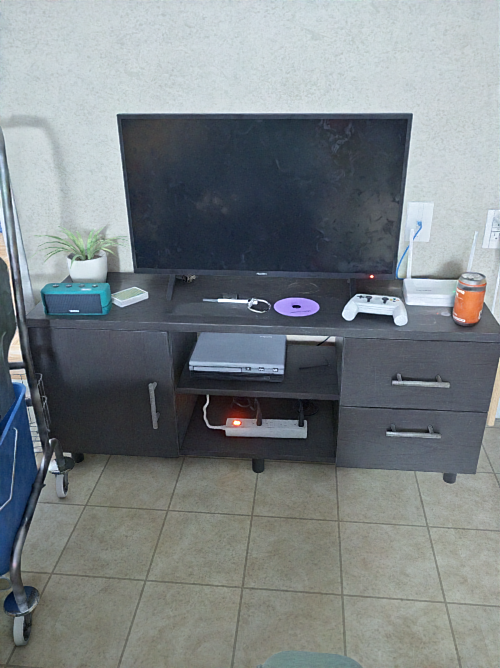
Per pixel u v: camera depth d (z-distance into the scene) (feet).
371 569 4.489
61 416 5.265
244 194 4.902
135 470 5.574
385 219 4.882
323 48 4.881
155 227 5.111
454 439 4.964
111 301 4.969
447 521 4.931
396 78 4.930
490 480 5.388
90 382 5.064
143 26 4.939
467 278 4.443
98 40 5.022
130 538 4.801
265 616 4.130
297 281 5.521
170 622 4.095
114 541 4.774
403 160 4.654
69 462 5.254
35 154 5.525
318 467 5.582
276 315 4.829
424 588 4.327
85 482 5.428
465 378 4.688
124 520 4.985
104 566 4.545
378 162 4.680
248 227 5.029
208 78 5.074
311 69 4.962
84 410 5.209
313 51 4.899
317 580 4.403
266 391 5.050
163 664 3.817
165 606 4.213
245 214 4.979
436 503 5.126
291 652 1.842
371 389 4.820
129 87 5.171
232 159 4.781
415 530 4.844
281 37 4.875
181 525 4.925
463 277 4.475
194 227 5.076
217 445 5.443
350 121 4.560
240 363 5.122
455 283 5.121
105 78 5.156
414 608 4.174
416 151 5.179
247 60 4.979
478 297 4.466
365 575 4.439
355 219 4.907
